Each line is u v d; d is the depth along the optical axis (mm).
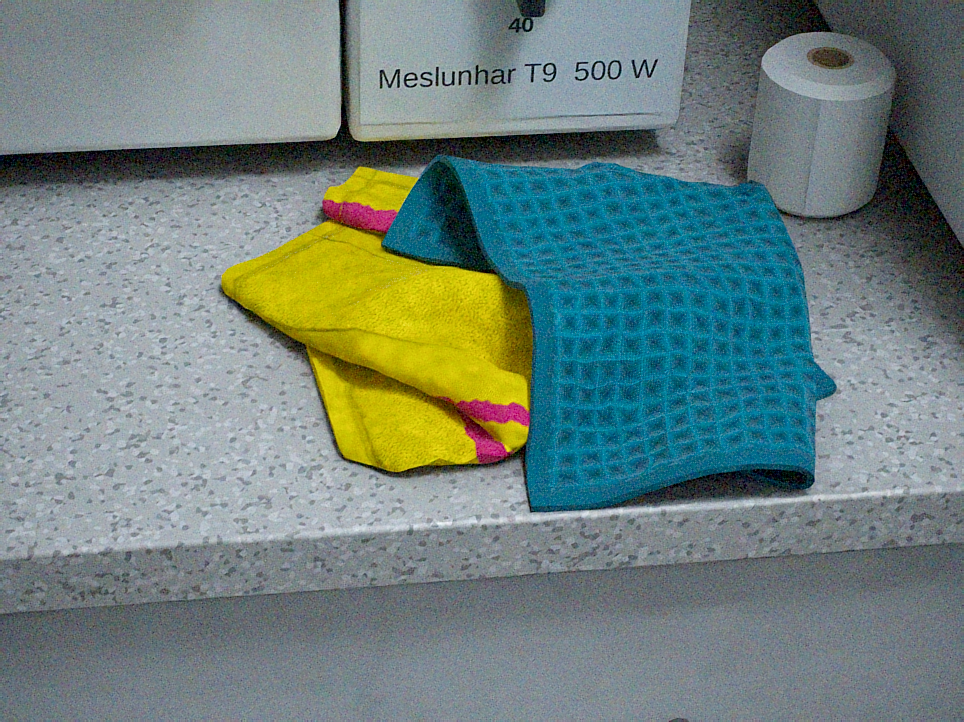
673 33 722
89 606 585
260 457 608
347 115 737
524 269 642
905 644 665
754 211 674
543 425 605
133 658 618
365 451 604
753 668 662
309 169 748
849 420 633
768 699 673
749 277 643
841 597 647
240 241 706
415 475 604
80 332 658
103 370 642
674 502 597
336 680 637
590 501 592
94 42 689
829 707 680
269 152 757
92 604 585
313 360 643
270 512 588
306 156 755
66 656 613
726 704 671
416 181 695
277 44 700
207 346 654
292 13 693
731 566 631
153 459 606
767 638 654
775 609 646
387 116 726
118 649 615
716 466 586
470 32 710
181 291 679
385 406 618
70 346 652
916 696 683
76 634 608
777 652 659
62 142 712
